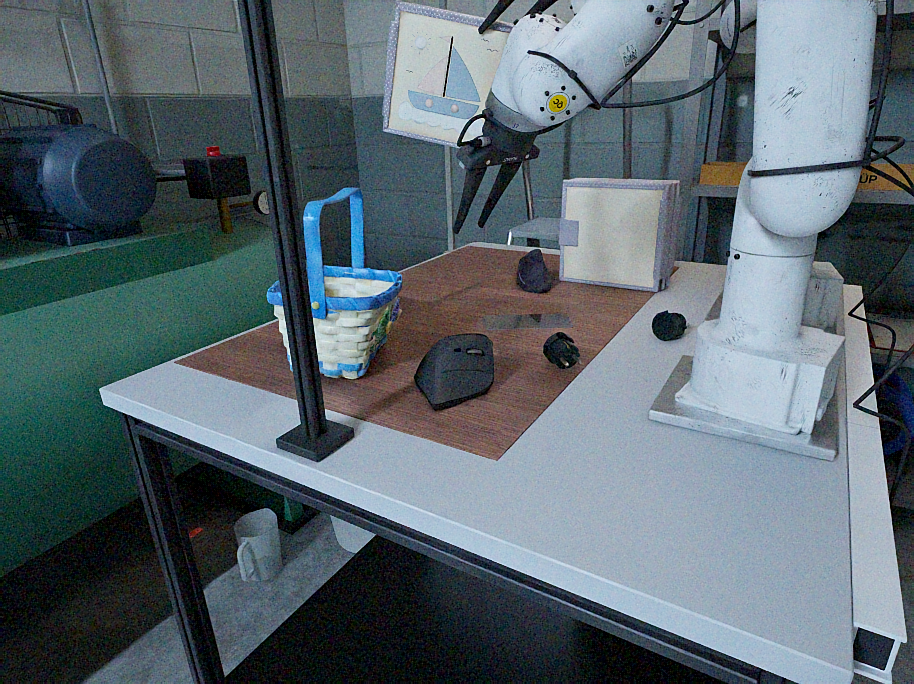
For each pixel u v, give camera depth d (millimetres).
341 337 729
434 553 542
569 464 576
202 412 702
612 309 1007
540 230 1759
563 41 536
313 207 667
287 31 2203
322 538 1655
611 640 1041
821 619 395
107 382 1122
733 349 611
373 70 2451
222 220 1514
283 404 715
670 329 857
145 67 1771
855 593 418
